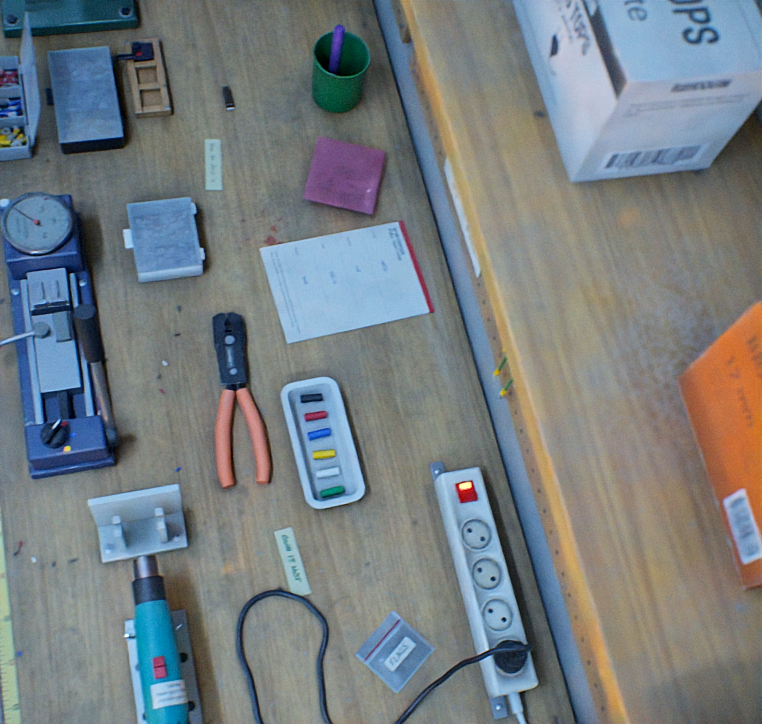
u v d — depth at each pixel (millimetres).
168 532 1226
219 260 1391
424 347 1385
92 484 1247
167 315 1348
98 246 1372
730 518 568
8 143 1391
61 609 1186
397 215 1459
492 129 661
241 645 1194
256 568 1237
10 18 1460
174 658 1098
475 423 1352
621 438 589
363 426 1328
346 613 1232
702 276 641
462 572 1242
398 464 1315
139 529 1223
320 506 1256
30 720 1136
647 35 579
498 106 669
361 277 1411
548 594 1257
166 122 1464
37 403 1246
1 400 1271
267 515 1264
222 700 1173
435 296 1417
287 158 1470
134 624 1118
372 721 1188
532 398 591
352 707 1191
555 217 642
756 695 542
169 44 1517
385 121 1520
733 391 549
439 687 1214
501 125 663
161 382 1311
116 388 1299
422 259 1437
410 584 1257
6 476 1236
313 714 1181
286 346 1356
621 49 572
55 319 1268
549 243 634
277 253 1406
